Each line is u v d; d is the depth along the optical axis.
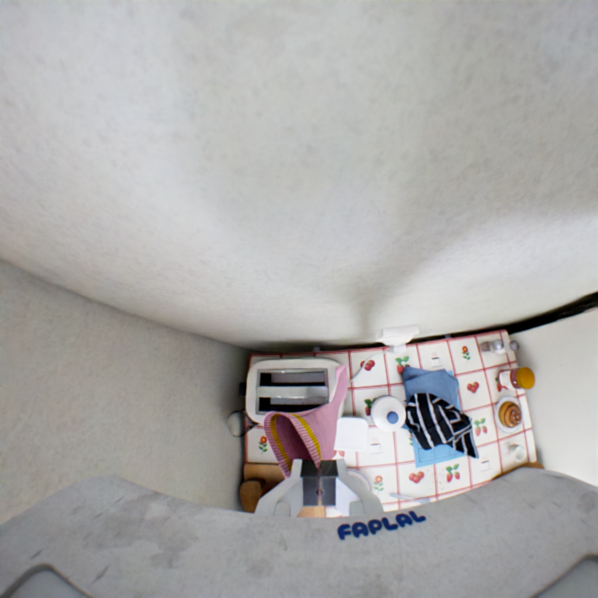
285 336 0.394
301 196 0.075
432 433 0.393
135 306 0.192
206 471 0.308
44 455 0.075
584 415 0.227
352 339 0.484
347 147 0.056
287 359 0.402
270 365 0.396
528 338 0.436
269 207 0.079
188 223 0.082
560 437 0.275
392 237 0.102
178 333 0.323
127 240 0.086
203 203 0.072
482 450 0.375
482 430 0.400
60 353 0.122
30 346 0.092
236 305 0.198
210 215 0.079
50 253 0.080
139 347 0.233
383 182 0.069
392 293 0.184
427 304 0.228
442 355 0.519
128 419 0.188
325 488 0.067
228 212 0.079
